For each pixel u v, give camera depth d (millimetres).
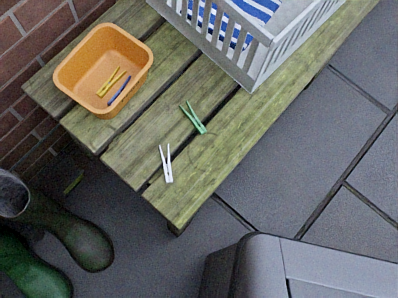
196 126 767
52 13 775
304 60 833
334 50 844
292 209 1226
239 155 765
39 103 774
